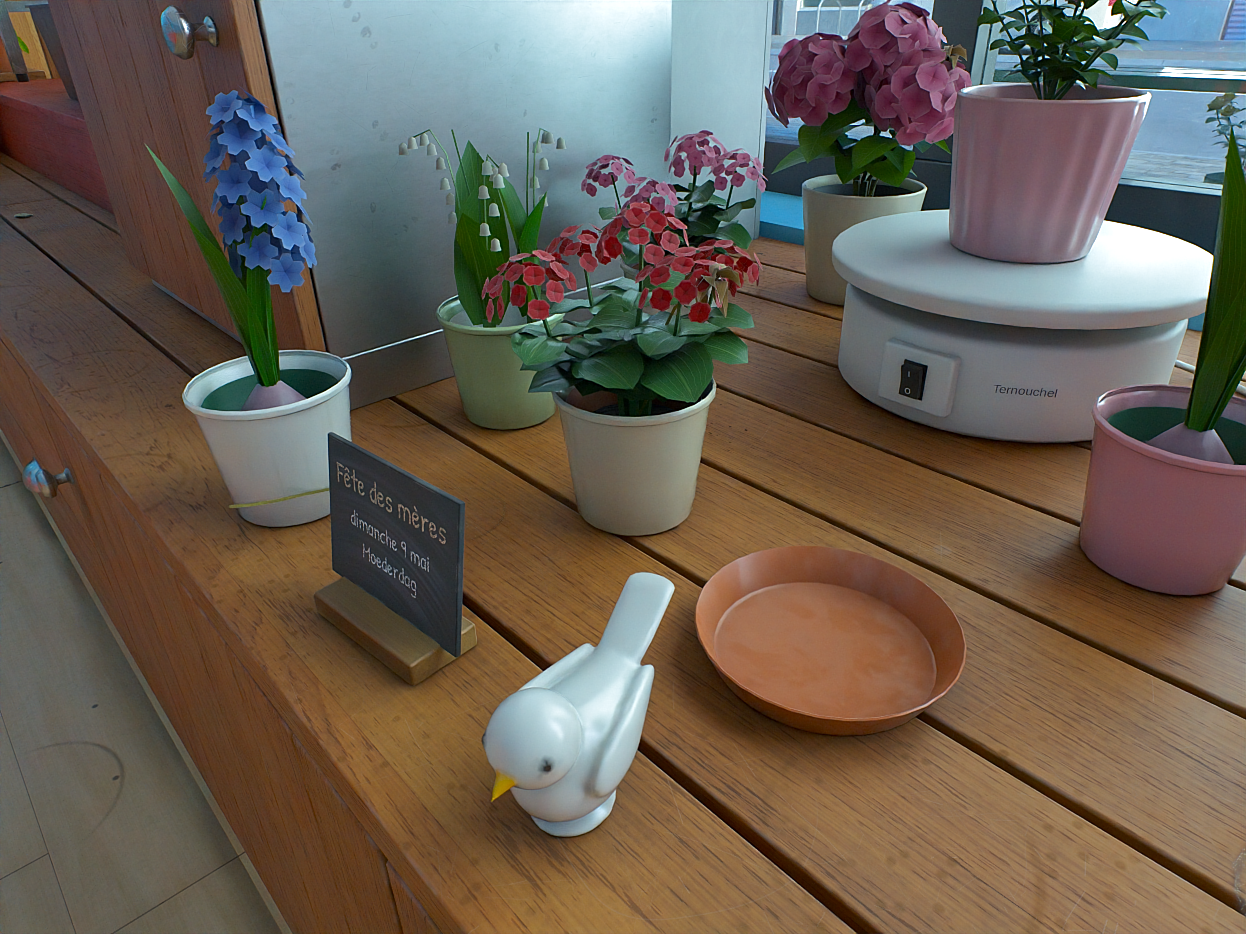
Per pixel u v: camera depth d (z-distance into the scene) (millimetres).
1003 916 321
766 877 338
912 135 817
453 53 683
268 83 599
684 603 491
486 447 670
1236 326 433
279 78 601
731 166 716
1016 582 501
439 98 688
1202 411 464
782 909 326
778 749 395
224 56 603
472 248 627
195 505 602
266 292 526
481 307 661
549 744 307
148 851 1033
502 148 745
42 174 1843
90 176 1500
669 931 319
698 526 563
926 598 463
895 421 693
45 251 1266
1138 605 480
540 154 774
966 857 343
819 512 576
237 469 544
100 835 1055
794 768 385
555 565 528
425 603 442
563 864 345
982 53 1112
